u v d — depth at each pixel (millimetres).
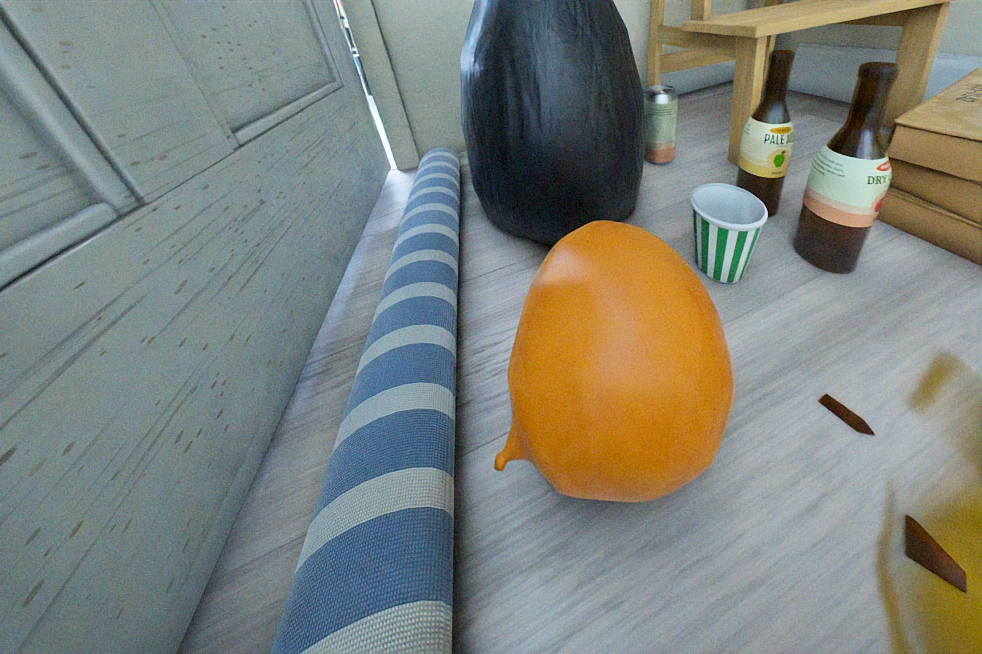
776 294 327
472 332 339
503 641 170
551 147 352
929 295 303
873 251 356
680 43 672
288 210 346
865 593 167
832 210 316
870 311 297
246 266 275
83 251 171
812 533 187
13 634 127
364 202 549
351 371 320
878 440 219
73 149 179
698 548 188
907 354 262
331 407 291
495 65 356
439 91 728
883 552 178
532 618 175
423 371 246
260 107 351
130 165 203
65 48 182
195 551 194
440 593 160
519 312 353
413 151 739
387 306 304
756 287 337
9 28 164
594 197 383
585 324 179
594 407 162
